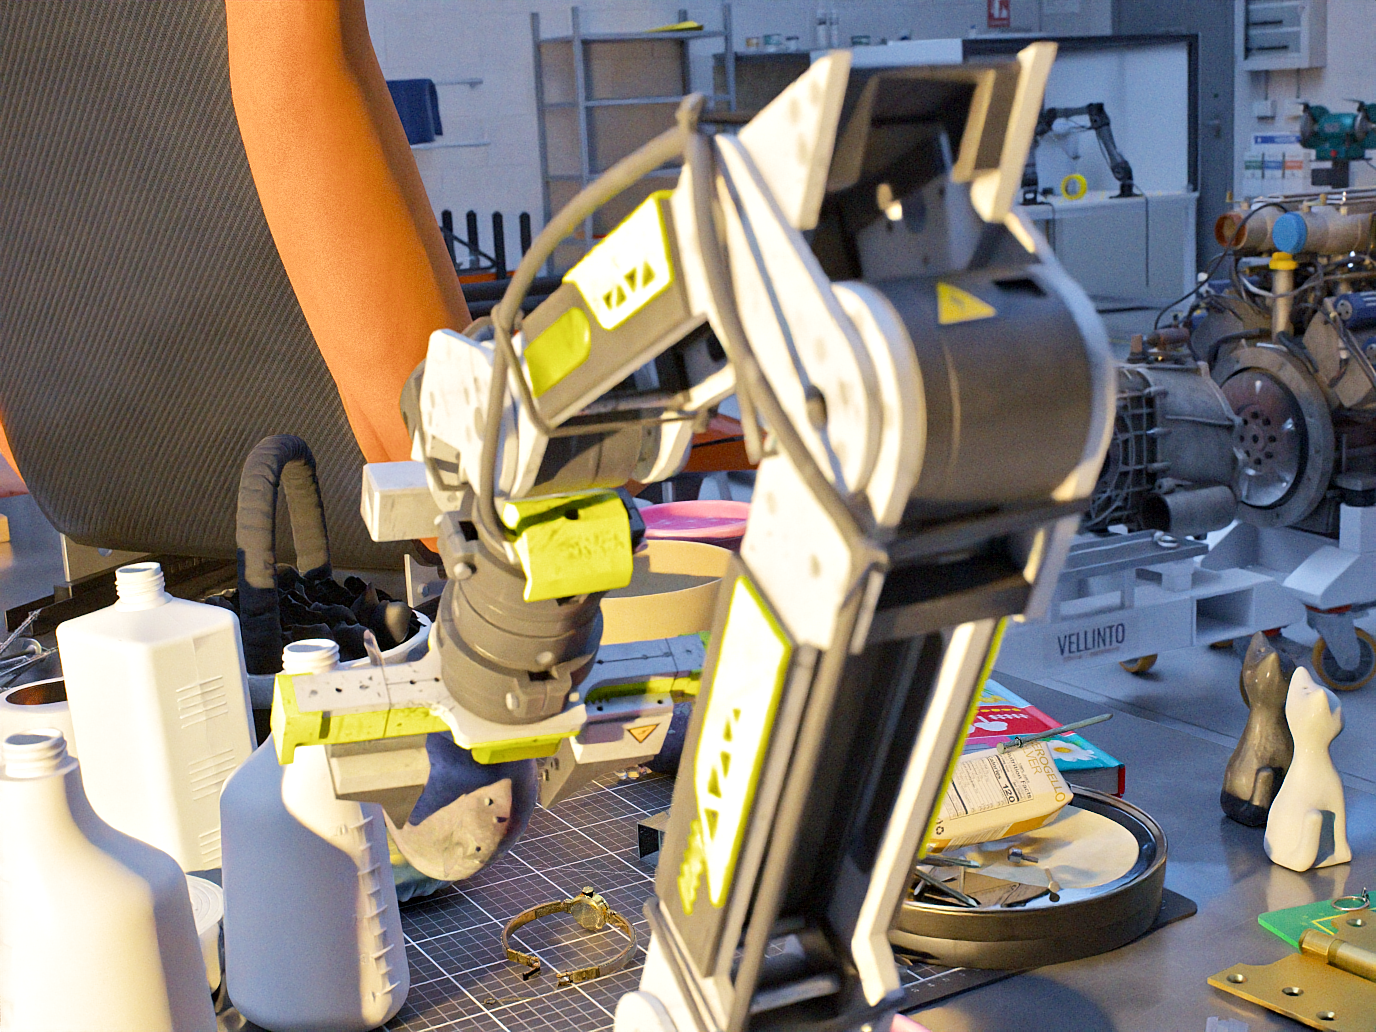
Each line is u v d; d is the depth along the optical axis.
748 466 4.115
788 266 0.440
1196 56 8.792
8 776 0.802
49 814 0.800
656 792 1.262
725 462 4.089
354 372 1.520
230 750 1.063
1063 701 1.416
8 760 0.800
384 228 1.497
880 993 0.569
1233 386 3.936
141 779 1.040
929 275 0.441
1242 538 4.102
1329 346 3.742
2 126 1.509
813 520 0.456
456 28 9.296
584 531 0.687
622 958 0.997
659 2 9.875
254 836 0.916
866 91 0.429
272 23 1.356
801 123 0.434
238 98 1.400
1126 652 3.477
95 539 1.793
